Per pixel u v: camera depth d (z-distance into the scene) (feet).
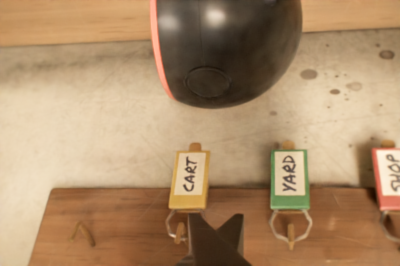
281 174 1.062
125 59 1.500
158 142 1.294
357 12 1.383
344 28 1.427
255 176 1.192
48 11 1.475
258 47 0.901
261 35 0.895
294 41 0.959
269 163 1.208
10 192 1.262
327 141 1.224
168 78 0.951
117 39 1.532
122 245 1.086
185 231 1.011
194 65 0.907
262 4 0.887
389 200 0.992
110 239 1.099
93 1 1.433
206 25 0.875
